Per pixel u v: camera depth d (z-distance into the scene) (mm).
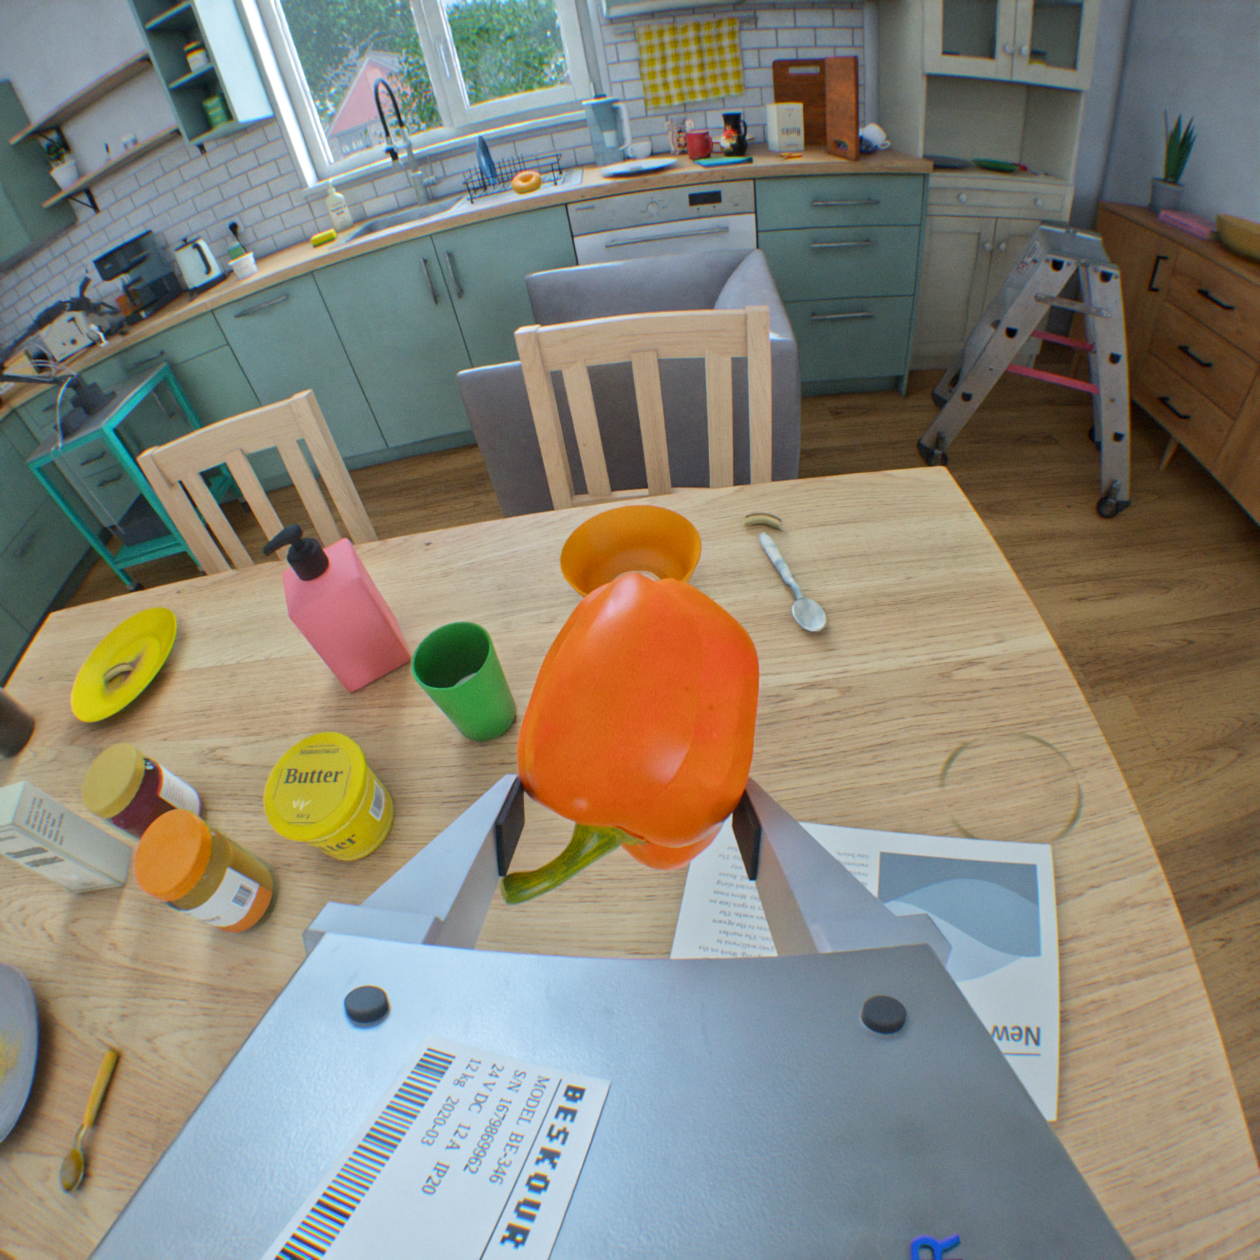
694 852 178
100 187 1729
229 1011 388
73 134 1525
